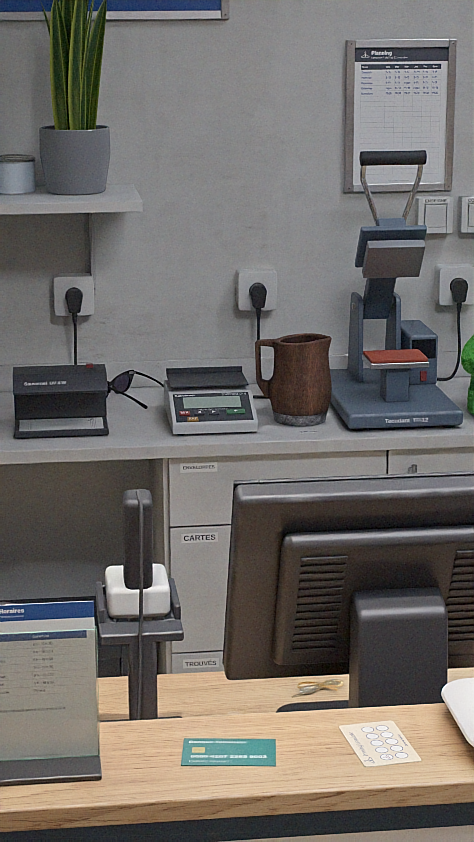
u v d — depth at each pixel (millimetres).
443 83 3595
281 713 1562
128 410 3485
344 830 1440
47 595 3790
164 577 1832
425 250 3698
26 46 3475
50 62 3330
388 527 1750
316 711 1566
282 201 3629
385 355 3381
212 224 3624
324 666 1886
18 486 3713
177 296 3657
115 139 3549
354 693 1780
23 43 3473
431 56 3577
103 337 3661
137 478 3742
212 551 3318
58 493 3729
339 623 1808
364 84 3575
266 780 1431
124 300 3644
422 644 1755
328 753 1481
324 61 3560
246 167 3600
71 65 3320
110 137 3547
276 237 3649
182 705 2011
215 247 3638
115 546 3779
